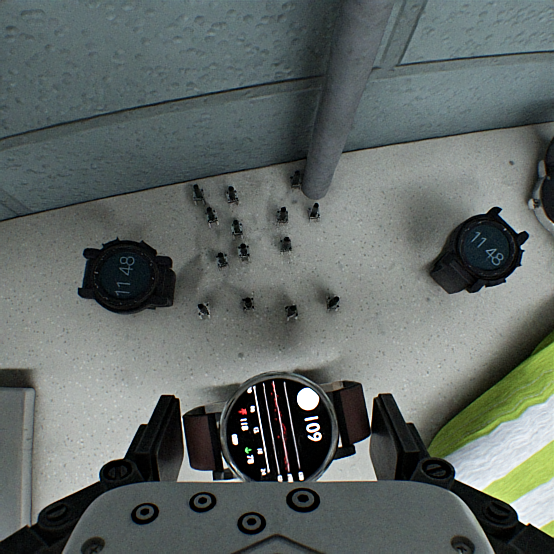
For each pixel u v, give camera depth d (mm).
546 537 109
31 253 236
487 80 207
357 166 253
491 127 260
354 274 238
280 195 247
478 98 223
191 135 205
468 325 233
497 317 234
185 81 166
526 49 185
